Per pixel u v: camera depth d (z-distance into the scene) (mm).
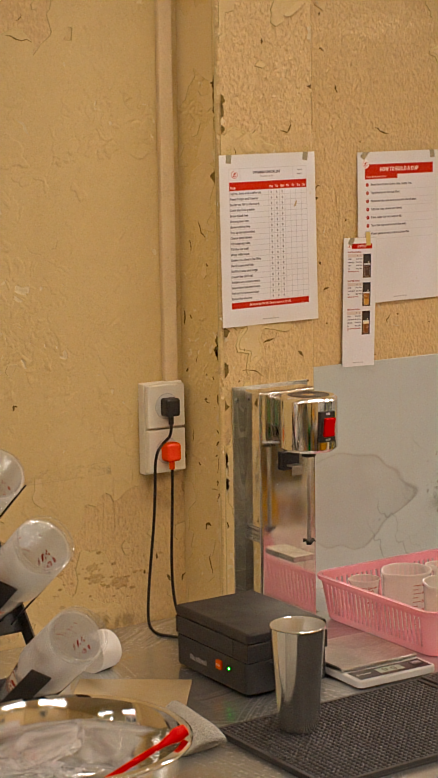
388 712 2808
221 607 3053
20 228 3123
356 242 3544
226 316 3223
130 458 3310
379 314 3608
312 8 3422
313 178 3296
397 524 3697
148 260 3280
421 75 3594
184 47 3231
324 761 2595
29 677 2587
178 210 3304
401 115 3578
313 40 3432
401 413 3666
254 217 3231
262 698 2910
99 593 3310
